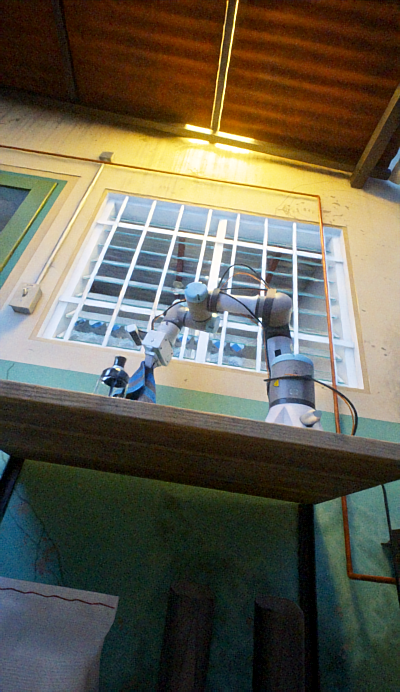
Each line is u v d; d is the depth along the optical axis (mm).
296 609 685
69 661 515
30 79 1964
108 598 614
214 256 1510
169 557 856
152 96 1878
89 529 874
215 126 1876
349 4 1403
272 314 882
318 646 759
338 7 1425
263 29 1530
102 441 667
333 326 1440
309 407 683
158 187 1689
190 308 975
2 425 669
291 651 590
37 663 499
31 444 777
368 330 1308
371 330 1309
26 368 1102
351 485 692
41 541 851
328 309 1318
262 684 579
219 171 1811
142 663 746
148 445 646
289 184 1800
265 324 925
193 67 1725
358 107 1682
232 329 4047
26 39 1801
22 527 864
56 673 498
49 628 563
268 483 782
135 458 753
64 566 828
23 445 798
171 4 1547
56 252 1378
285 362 741
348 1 1395
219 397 1104
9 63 1928
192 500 931
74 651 531
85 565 832
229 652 768
